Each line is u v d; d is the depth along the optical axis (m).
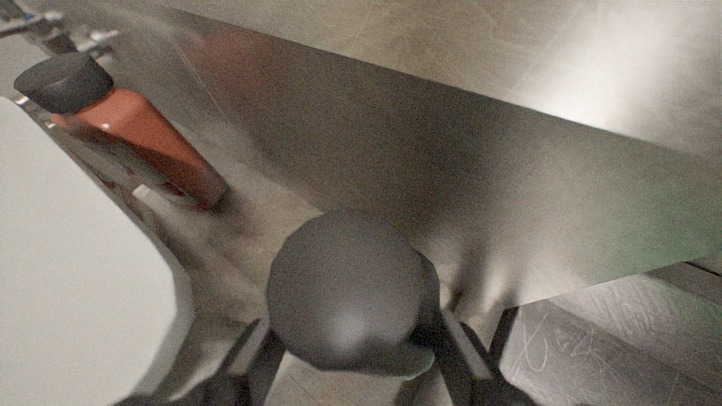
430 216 0.178
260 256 0.316
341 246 0.099
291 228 0.334
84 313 0.083
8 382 0.074
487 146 0.105
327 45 0.117
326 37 0.117
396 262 0.093
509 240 0.145
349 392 0.233
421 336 0.108
